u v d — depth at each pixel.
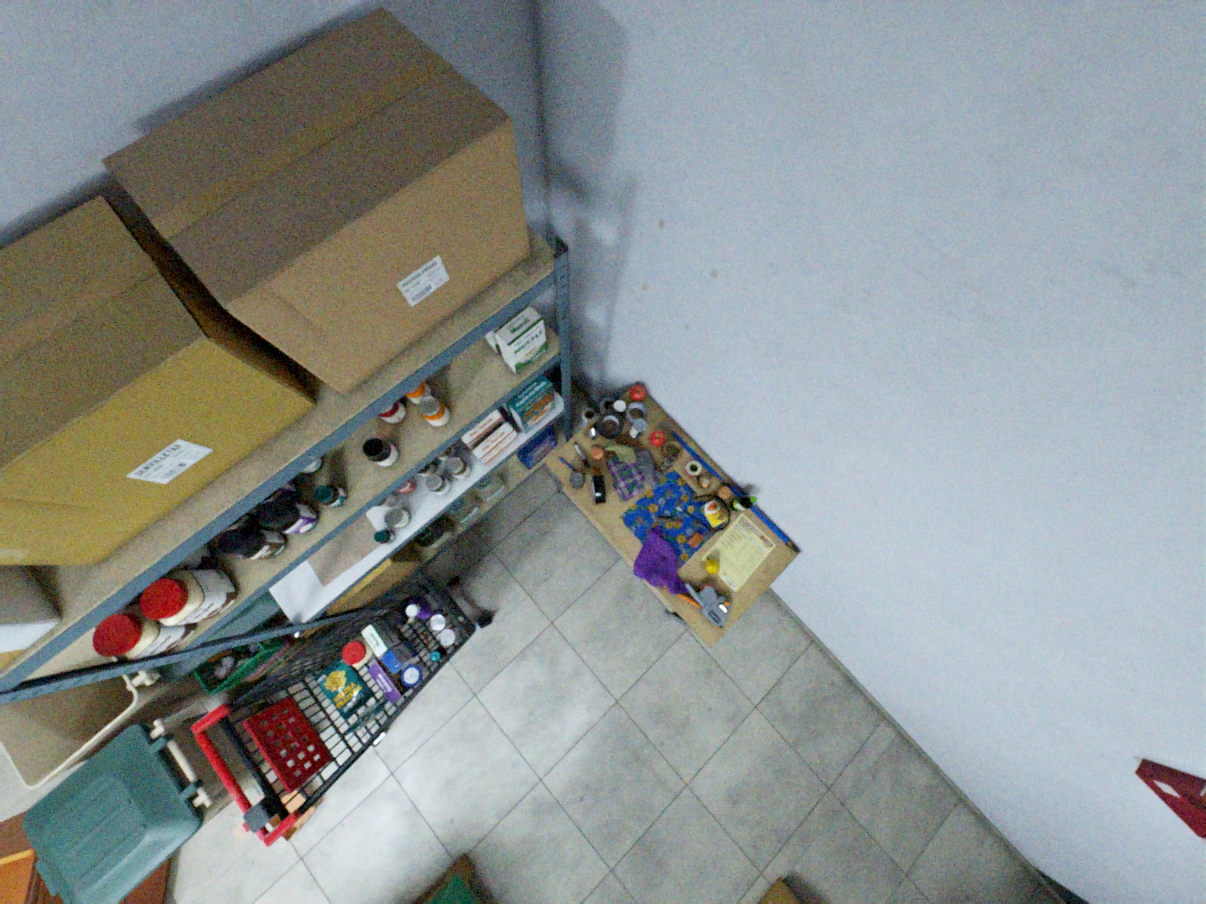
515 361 1.346
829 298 0.965
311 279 0.674
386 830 2.323
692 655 2.630
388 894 2.249
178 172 0.667
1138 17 0.436
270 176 0.672
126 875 1.540
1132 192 0.520
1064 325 0.663
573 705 2.528
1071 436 0.760
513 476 2.562
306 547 1.258
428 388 1.367
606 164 1.243
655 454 2.057
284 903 2.216
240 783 1.903
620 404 2.084
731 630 2.678
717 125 0.894
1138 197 0.518
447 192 0.740
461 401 1.397
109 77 0.674
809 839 2.405
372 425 1.362
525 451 2.230
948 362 0.849
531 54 1.146
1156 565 0.789
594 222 1.493
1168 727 1.009
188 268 0.816
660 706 2.548
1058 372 0.711
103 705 2.018
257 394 0.788
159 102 0.735
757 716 2.558
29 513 0.646
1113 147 0.508
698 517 1.987
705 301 1.313
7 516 0.625
